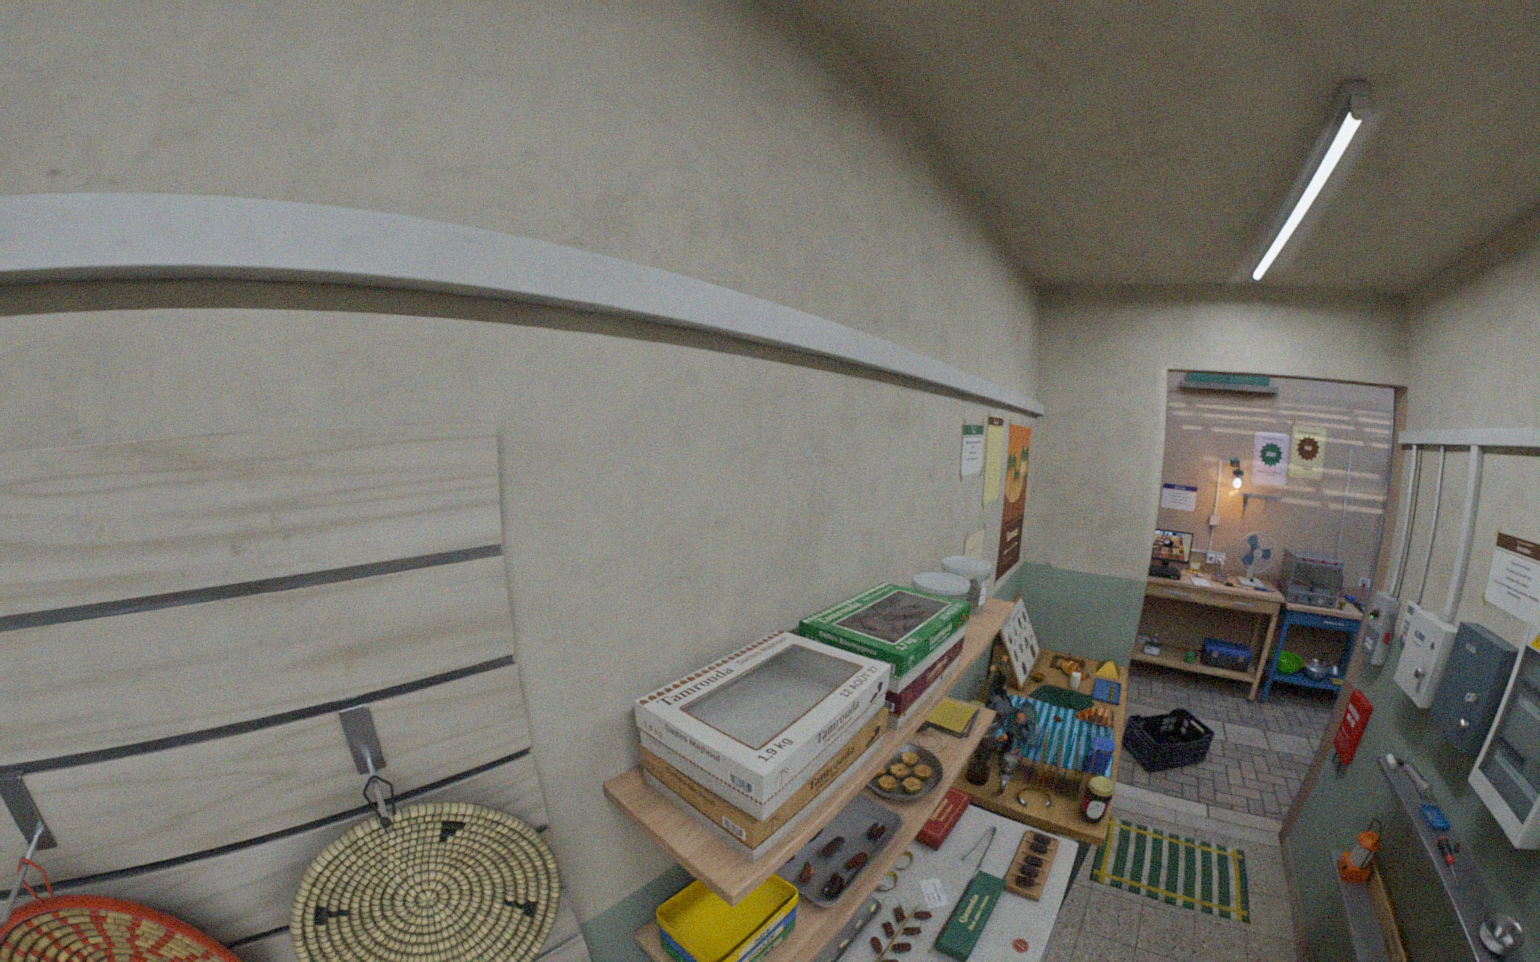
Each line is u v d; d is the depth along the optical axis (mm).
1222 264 1337
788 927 543
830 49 675
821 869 680
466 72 296
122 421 158
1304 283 1243
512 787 392
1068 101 747
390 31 235
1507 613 425
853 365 811
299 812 240
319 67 205
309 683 259
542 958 407
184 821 165
